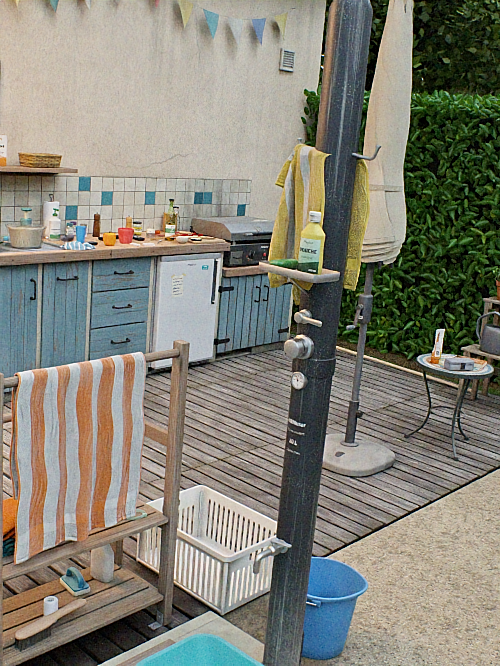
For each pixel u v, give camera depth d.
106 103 5.623
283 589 2.388
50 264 4.859
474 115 6.119
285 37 6.742
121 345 5.400
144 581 2.902
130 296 5.362
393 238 4.054
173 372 2.623
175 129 6.119
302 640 2.549
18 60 5.074
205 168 6.428
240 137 6.629
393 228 4.057
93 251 5.017
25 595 2.720
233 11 6.267
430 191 6.380
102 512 2.499
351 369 6.229
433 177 6.345
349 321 7.076
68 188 5.524
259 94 6.674
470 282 6.249
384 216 4.027
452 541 3.636
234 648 2.429
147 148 5.969
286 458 2.319
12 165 5.161
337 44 2.031
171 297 5.581
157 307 5.530
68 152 5.493
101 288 5.175
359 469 4.227
